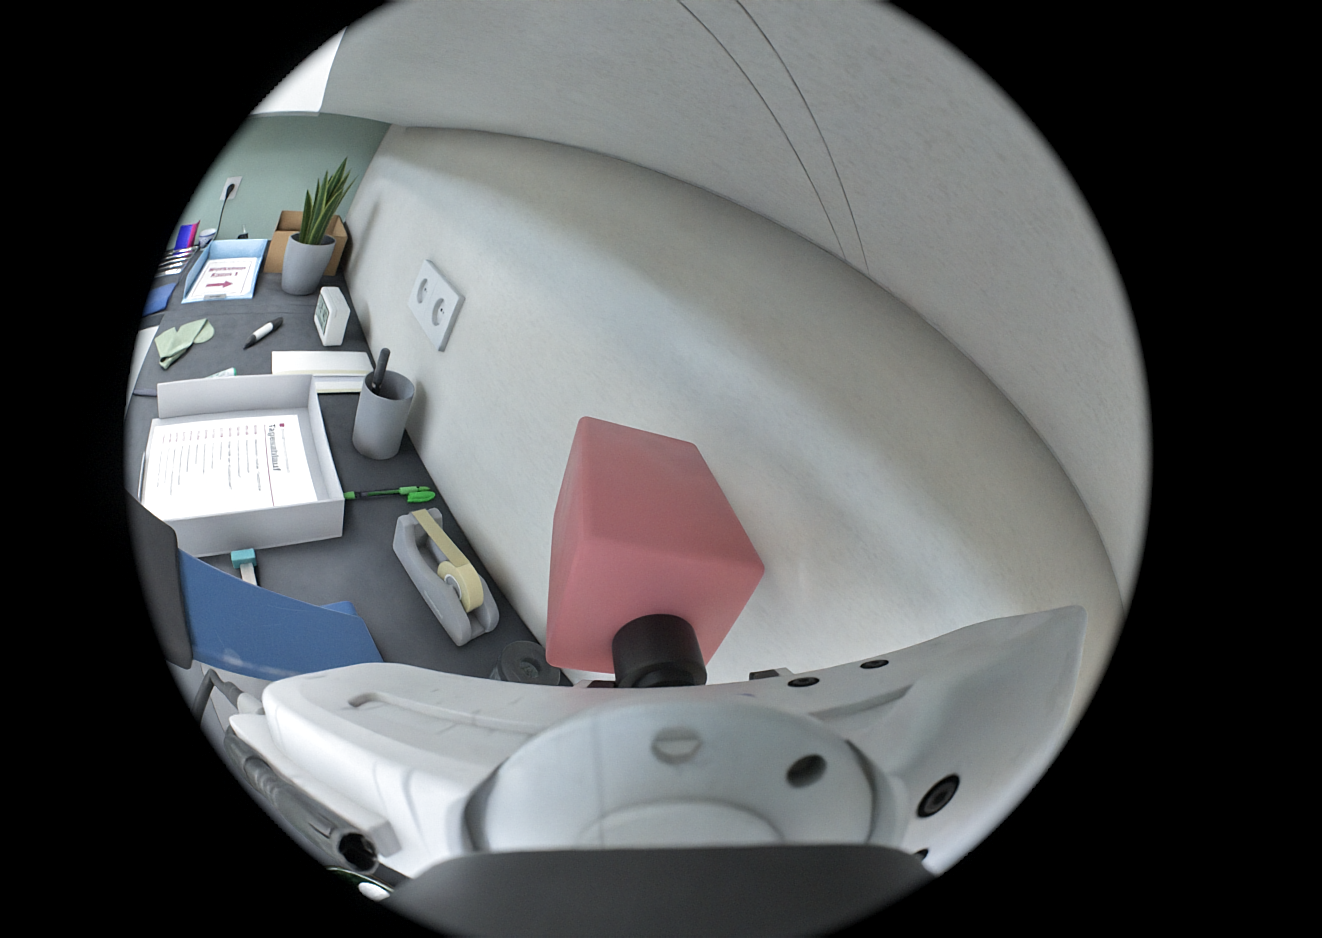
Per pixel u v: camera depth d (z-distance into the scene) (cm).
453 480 52.2
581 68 12.7
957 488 21.0
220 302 46.4
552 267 39.6
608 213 35.2
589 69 12.6
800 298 26.5
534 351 41.6
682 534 16.7
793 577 28.1
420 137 64.4
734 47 6.7
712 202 29.3
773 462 28.6
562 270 38.8
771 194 20.3
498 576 47.9
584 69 12.7
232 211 55.4
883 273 19.8
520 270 42.5
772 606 29.1
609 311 35.8
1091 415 7.7
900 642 23.2
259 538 28.5
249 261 62.8
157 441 20.6
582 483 18.2
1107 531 10.4
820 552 26.9
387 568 39.9
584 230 37.0
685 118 15.0
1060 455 14.5
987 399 19.3
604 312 36.2
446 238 52.5
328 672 7.5
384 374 49.4
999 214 5.8
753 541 29.8
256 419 39.3
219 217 51.0
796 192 17.3
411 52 11.6
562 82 15.6
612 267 35.4
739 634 30.7
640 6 5.8
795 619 28.0
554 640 16.6
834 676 8.5
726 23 5.5
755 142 13.8
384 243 69.5
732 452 30.4
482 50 11.8
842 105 7.0
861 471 25.0
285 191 71.5
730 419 30.3
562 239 38.7
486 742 6.2
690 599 15.8
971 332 15.7
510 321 43.6
